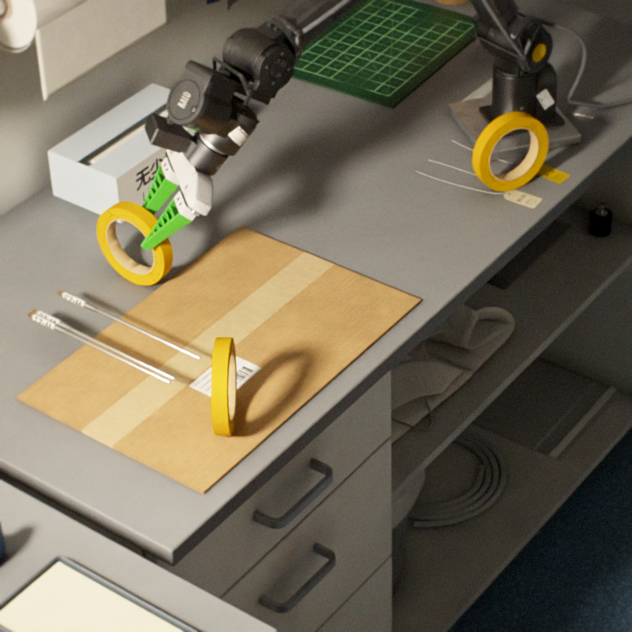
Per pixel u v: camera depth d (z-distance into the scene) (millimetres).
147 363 2168
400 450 2564
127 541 1964
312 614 2326
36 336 2222
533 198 2436
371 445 2298
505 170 2494
